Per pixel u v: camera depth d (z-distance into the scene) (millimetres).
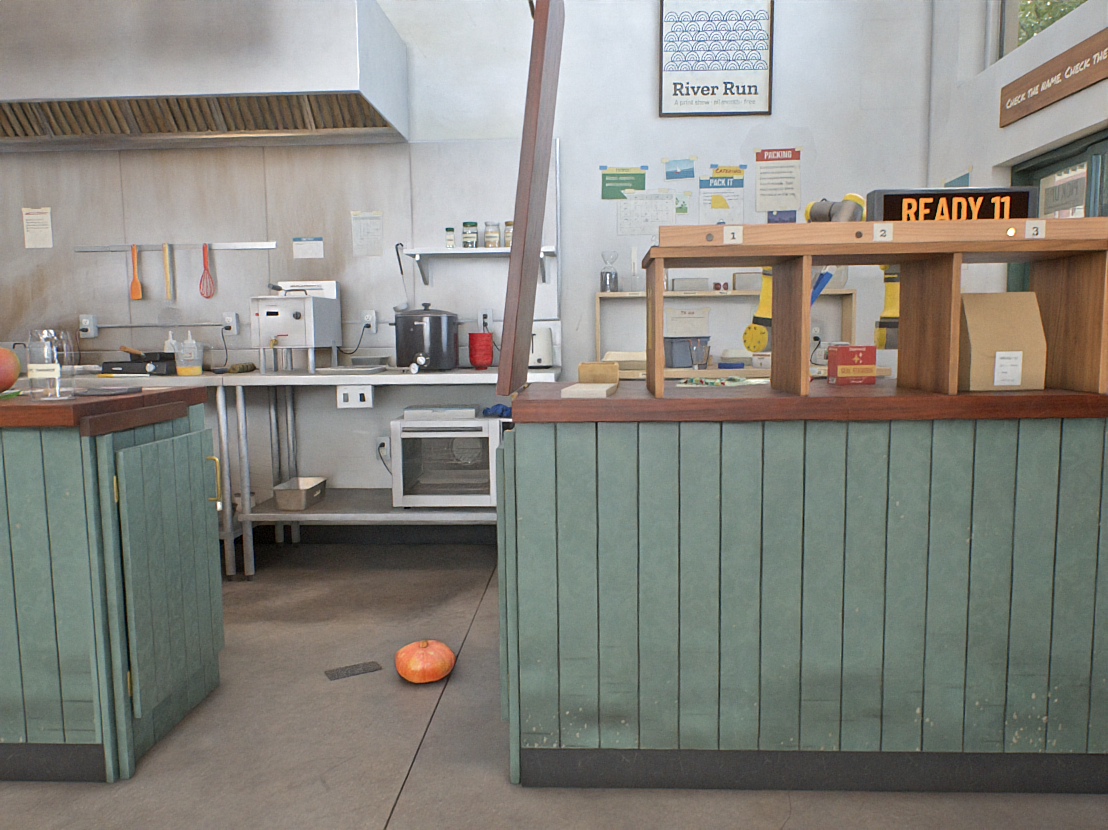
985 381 1840
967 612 1844
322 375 3437
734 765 1907
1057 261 1892
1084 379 1792
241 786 1956
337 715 2315
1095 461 1792
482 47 3940
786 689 1876
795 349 1811
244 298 4111
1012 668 1848
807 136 3916
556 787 1932
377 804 1873
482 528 4179
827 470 1820
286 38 3143
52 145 4064
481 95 3963
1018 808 1824
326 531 4217
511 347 1783
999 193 1727
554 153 3971
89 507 1906
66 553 1919
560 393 1960
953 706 1863
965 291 3515
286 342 3611
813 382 2243
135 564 1987
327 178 4031
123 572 2024
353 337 4107
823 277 2158
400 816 1825
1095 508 1803
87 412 1884
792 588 1851
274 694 2457
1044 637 1837
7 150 4077
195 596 2284
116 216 4096
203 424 2444
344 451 4175
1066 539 1813
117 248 4101
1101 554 1813
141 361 3596
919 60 3858
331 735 2200
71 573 1924
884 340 2597
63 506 1907
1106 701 1846
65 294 4149
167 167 4060
